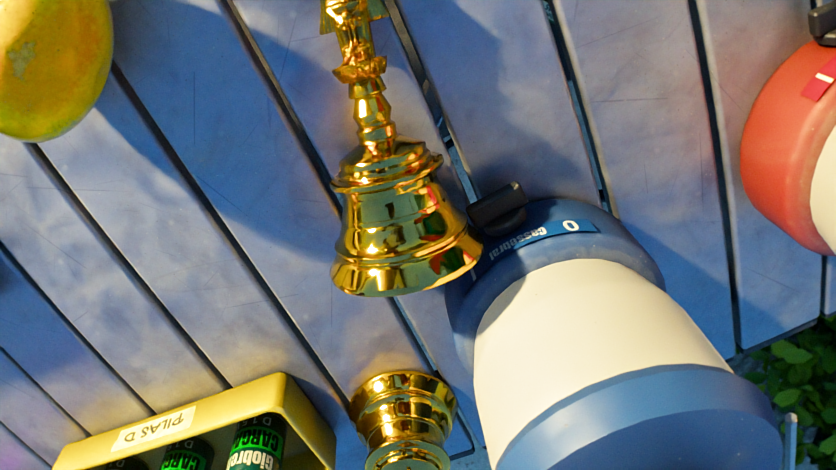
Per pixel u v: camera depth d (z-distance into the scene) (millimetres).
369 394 307
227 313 289
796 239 219
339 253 214
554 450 147
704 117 232
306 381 315
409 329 302
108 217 260
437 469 275
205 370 311
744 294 282
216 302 286
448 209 208
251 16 213
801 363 816
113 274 276
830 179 183
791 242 265
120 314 290
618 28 213
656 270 223
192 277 277
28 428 344
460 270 197
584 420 145
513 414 173
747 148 227
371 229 201
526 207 244
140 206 256
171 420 314
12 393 326
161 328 295
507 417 175
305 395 318
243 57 221
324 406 326
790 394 846
